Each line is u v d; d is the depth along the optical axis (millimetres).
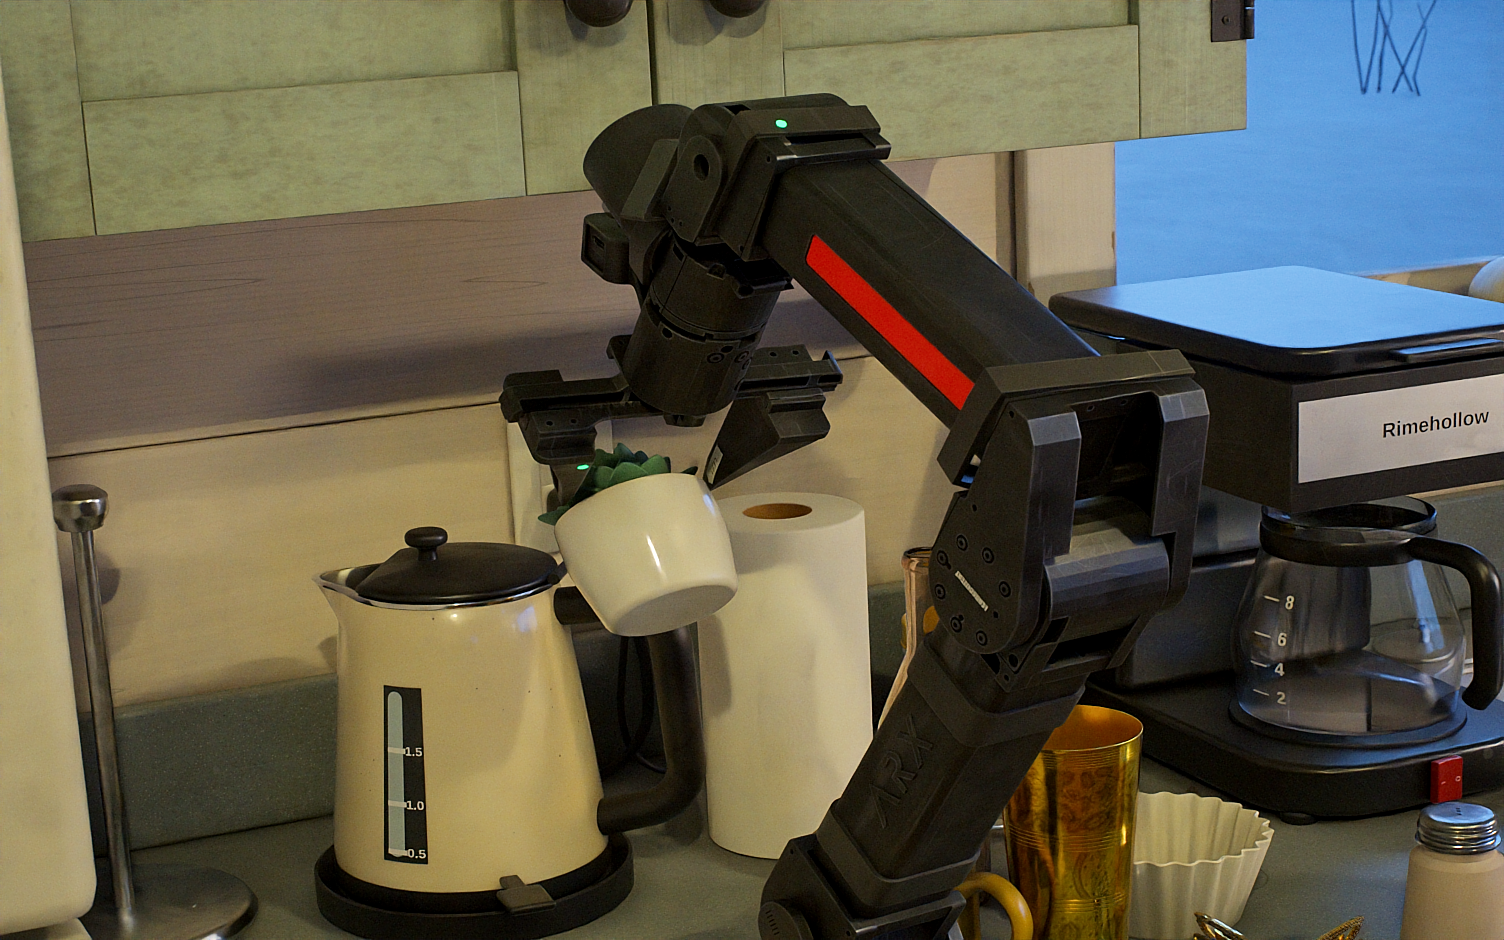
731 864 1591
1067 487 1011
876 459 1835
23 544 833
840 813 1184
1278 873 1541
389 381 1679
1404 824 1609
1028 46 1443
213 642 1670
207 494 1648
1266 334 1581
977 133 1442
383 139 1309
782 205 1136
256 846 1655
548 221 1700
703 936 1486
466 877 1484
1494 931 1341
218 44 1275
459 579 1480
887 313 1088
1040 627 1034
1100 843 1347
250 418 1648
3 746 844
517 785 1485
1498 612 1588
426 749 1476
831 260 1115
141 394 1617
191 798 1661
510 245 1693
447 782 1477
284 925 1528
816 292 1126
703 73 1370
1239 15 1492
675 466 1774
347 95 1297
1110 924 1365
